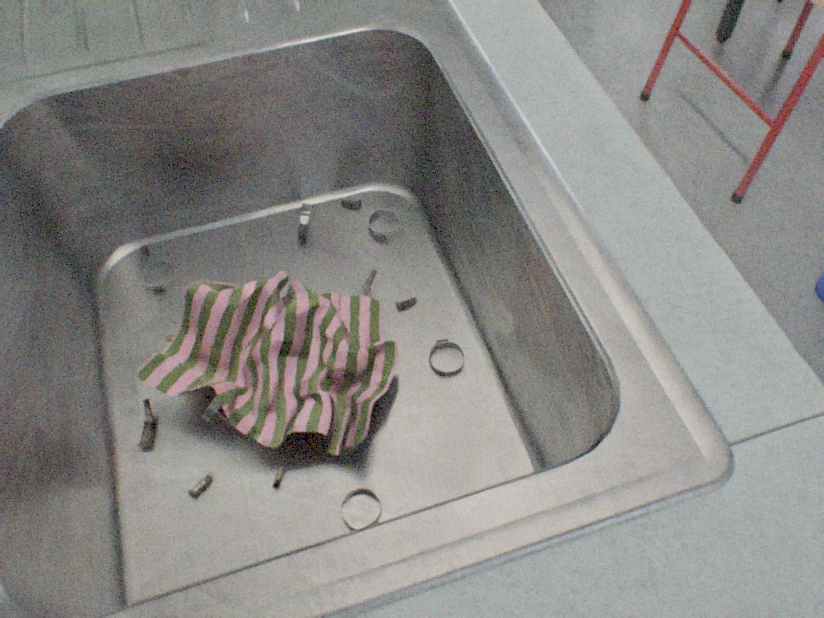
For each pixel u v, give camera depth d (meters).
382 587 0.352
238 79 0.614
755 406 0.409
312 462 0.575
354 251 0.697
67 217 0.636
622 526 0.371
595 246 0.472
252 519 0.549
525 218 0.492
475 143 0.549
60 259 0.608
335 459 0.576
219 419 0.597
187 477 0.569
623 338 0.433
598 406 0.444
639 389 0.413
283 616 0.345
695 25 2.102
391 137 0.700
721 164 1.779
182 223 0.708
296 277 0.680
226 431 0.591
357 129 0.691
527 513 0.373
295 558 0.362
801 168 1.767
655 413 0.405
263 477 0.568
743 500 0.378
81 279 0.646
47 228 0.601
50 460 0.469
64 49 0.613
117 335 0.646
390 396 0.607
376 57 0.638
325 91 0.649
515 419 0.592
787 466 0.388
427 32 0.608
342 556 0.362
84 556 0.474
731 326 0.440
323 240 0.705
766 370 0.422
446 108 0.594
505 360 0.594
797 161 1.781
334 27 0.614
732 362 0.425
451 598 0.352
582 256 0.469
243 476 0.569
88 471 0.525
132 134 0.621
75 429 0.526
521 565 0.361
